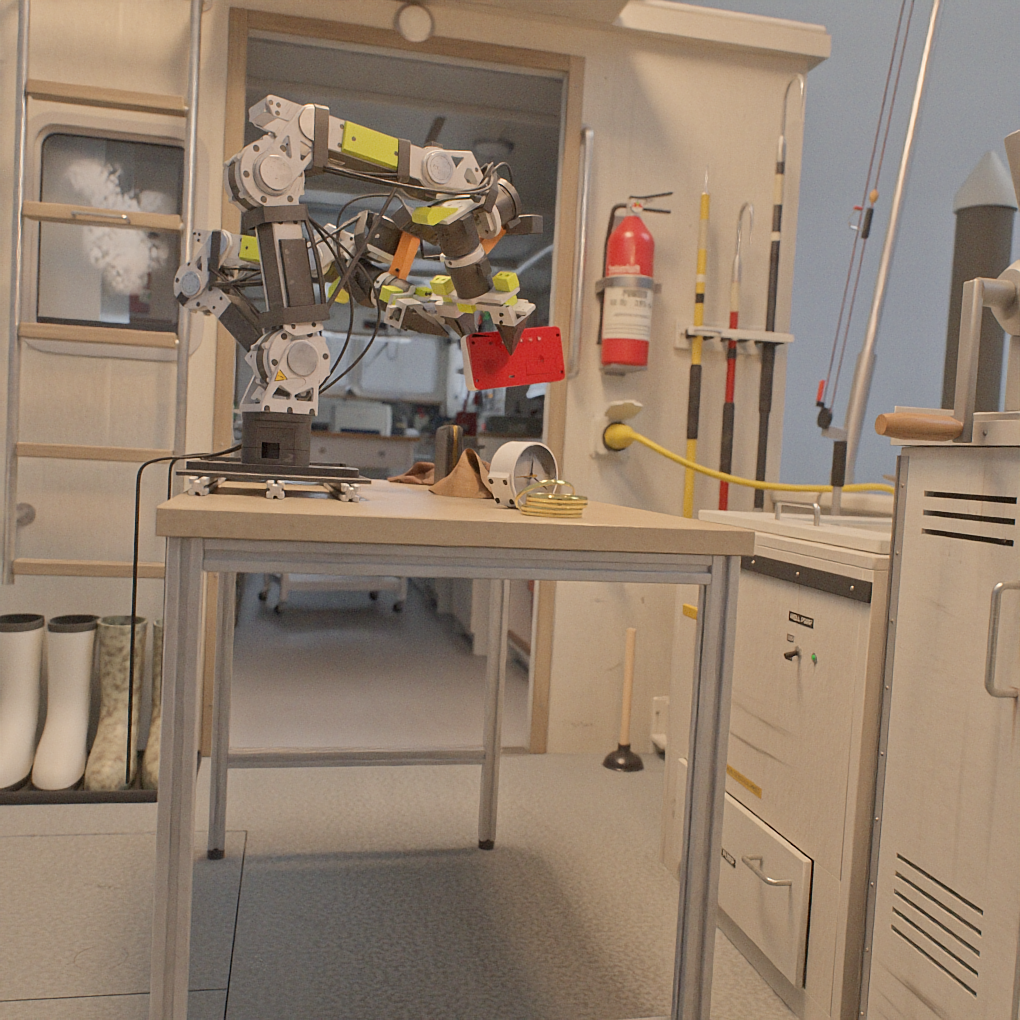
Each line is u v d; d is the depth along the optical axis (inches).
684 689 80.71
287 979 62.41
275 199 49.70
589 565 41.67
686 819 44.10
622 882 79.54
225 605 78.73
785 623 64.90
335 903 73.14
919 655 51.09
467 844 85.54
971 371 46.06
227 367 103.10
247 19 101.42
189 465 48.86
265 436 50.27
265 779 99.23
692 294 113.47
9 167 98.25
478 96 131.48
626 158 110.90
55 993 59.44
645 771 108.53
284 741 112.24
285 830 86.43
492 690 83.71
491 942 68.58
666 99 111.41
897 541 53.27
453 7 105.61
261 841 83.76
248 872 77.59
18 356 94.46
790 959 61.36
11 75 97.77
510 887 77.48
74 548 101.69
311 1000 60.19
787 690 64.27
